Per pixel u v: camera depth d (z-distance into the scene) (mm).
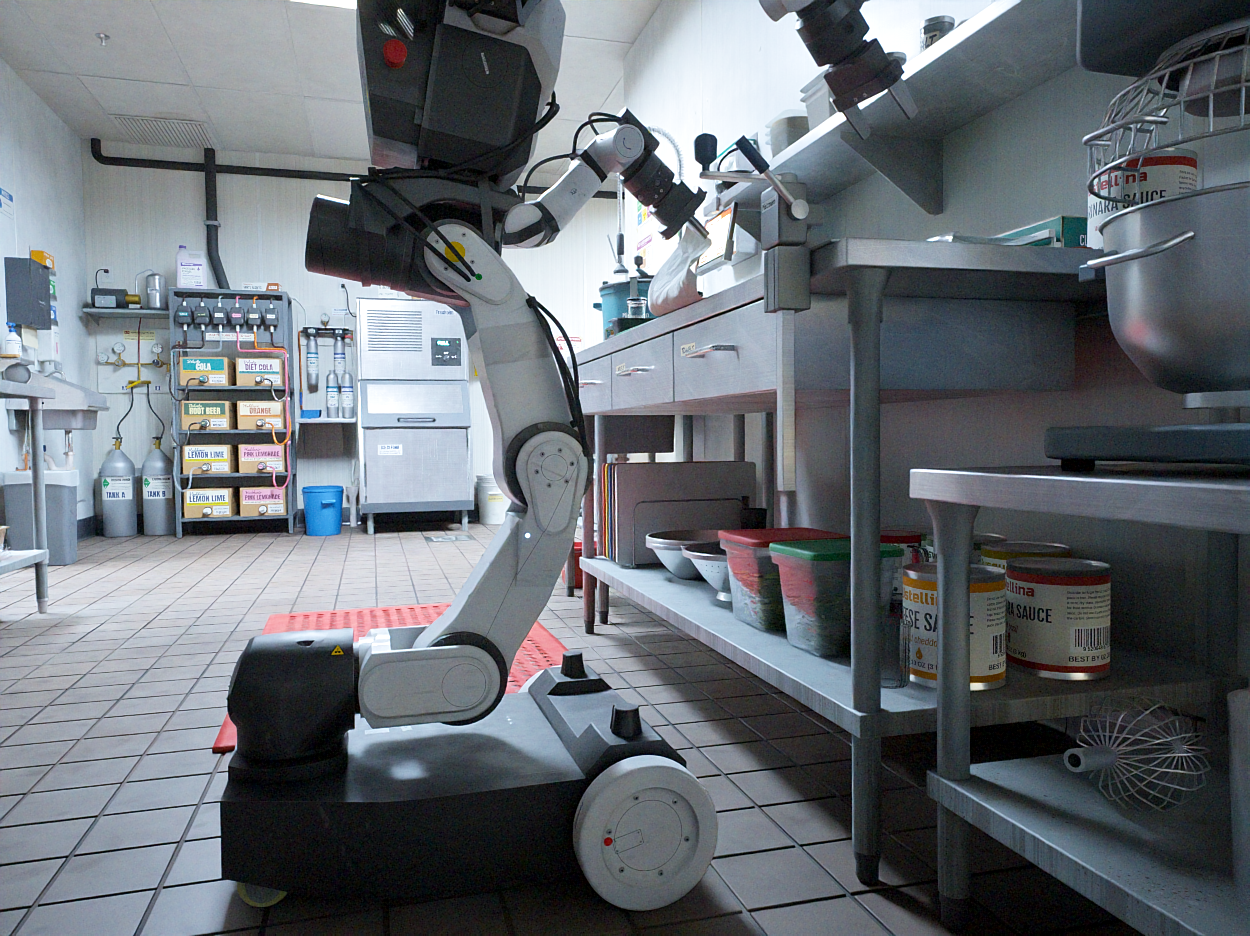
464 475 6323
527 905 1256
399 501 6209
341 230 1312
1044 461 1960
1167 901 867
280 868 1206
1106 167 953
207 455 6202
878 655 1292
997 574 1399
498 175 1413
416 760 1346
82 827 1538
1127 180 1468
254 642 1329
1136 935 1173
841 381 1481
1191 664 1543
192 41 4803
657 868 1247
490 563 1397
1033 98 1973
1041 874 1333
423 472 6246
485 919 1221
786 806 1579
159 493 6305
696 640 2864
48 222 5645
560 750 1380
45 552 3459
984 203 2133
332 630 1380
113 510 6231
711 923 1204
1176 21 901
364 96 1401
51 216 5702
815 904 1251
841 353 1479
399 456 6199
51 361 5419
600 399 2565
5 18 4550
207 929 1210
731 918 1216
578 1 4392
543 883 1322
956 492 1104
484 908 1250
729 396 1694
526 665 2529
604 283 3391
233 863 1210
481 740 1430
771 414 3123
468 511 7121
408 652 1327
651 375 2094
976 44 1740
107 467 6221
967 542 1155
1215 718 1475
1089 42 996
